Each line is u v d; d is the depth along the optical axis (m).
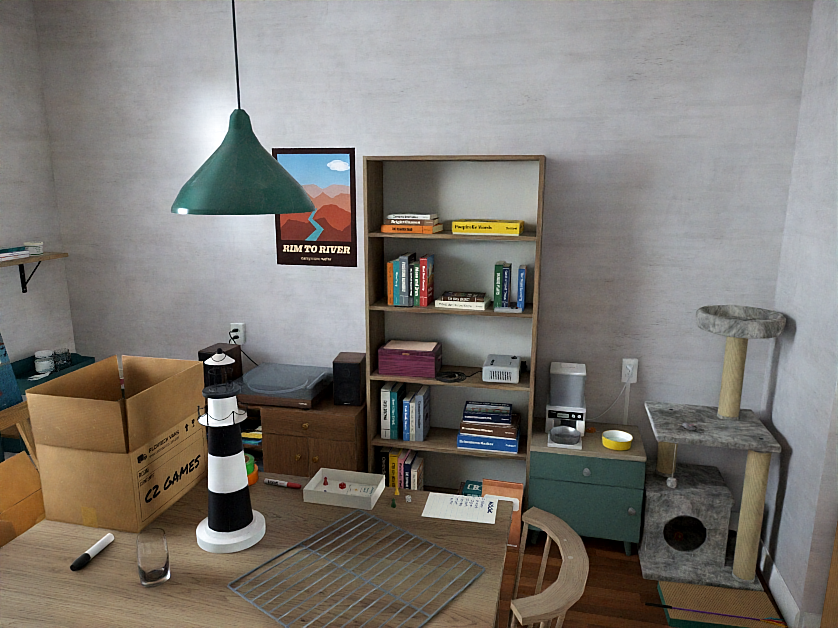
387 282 3.149
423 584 1.486
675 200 2.791
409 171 3.003
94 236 3.521
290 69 3.062
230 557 1.590
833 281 2.197
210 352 3.162
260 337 3.417
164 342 3.565
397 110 2.986
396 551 1.617
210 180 1.458
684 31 2.642
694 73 2.667
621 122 2.773
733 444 2.486
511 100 2.859
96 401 1.619
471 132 2.930
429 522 1.753
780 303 2.712
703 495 2.695
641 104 2.740
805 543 2.317
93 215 3.493
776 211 2.708
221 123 3.204
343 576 1.515
